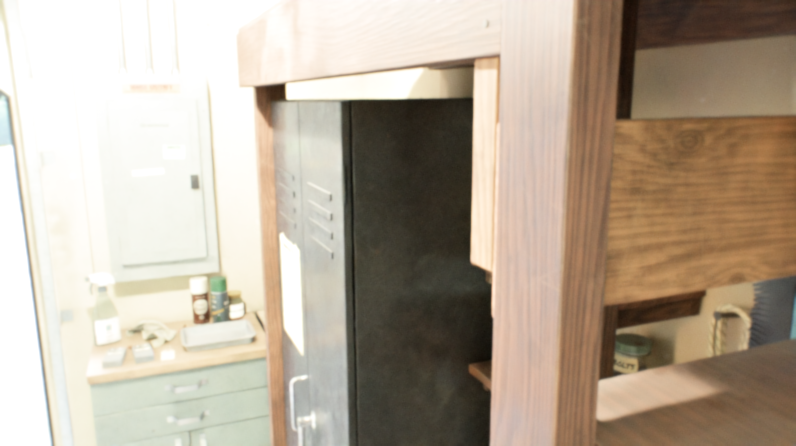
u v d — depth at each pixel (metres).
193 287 2.433
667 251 0.588
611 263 0.564
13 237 8.260
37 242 2.186
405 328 1.271
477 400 1.373
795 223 0.650
